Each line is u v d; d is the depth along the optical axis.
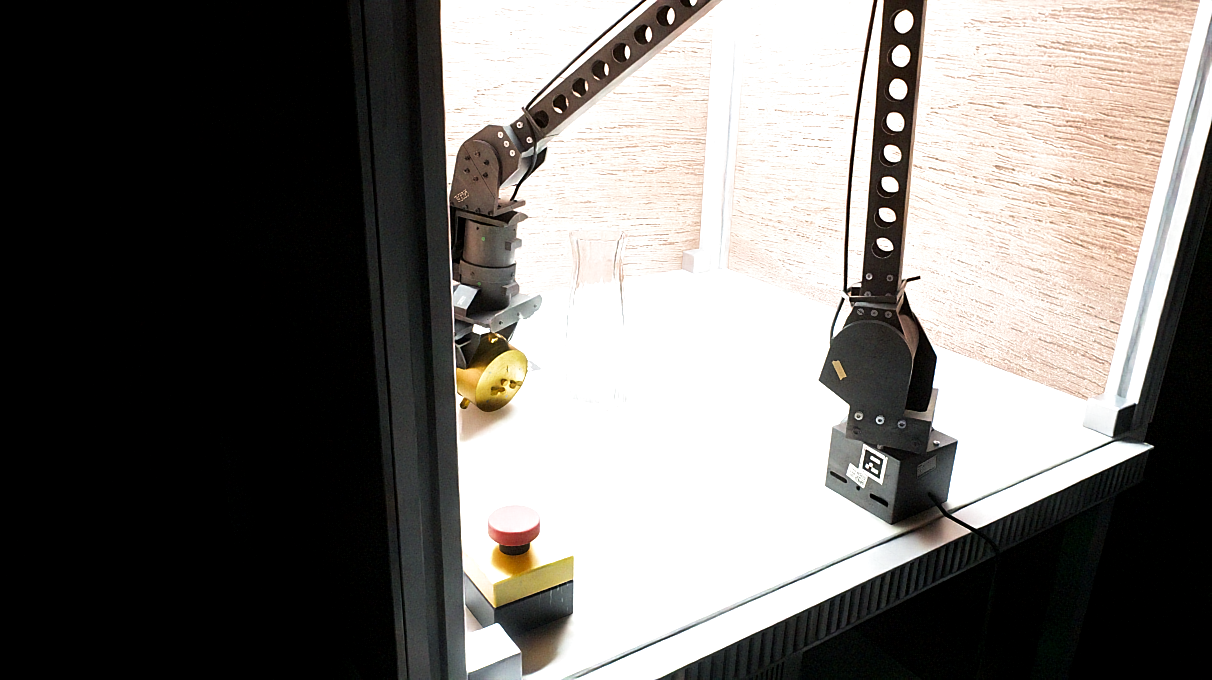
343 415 0.525
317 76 0.450
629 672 0.616
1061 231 1.072
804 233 1.436
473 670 0.560
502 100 1.307
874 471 0.806
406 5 0.414
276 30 0.502
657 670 0.619
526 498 0.830
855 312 0.777
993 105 1.119
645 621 0.665
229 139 0.673
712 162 1.549
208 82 0.706
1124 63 0.979
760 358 1.190
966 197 1.174
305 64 0.464
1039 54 1.057
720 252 1.602
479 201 0.903
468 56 1.257
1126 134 0.990
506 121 1.321
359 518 0.535
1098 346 1.058
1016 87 1.089
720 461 0.909
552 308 1.372
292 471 0.690
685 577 0.718
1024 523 0.860
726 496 0.842
